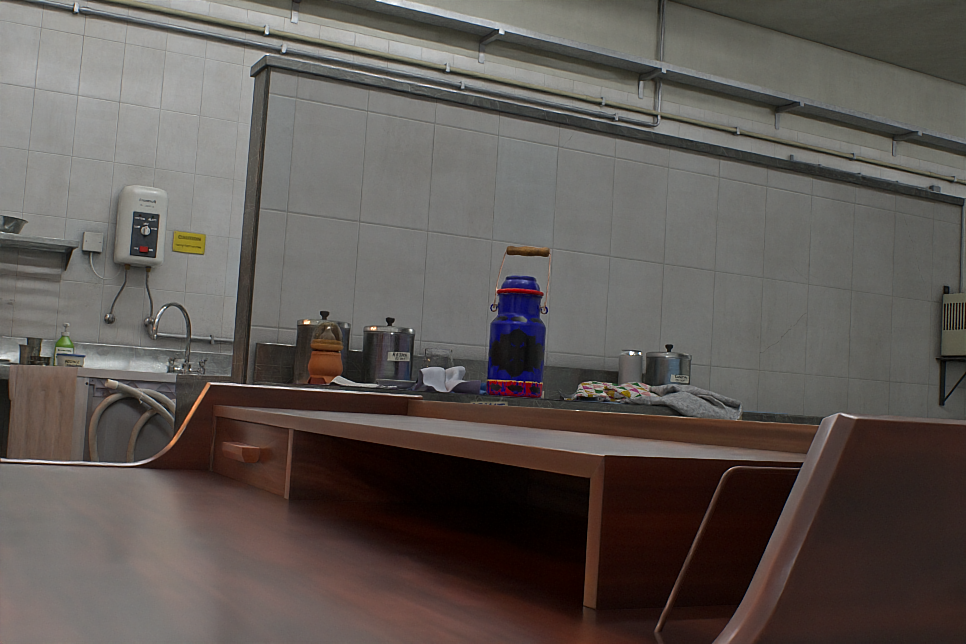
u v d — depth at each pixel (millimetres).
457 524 863
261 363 2823
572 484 1006
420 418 1220
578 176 3321
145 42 5560
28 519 722
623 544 537
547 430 1004
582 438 806
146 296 5524
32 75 5302
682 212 3498
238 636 424
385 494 1013
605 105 6850
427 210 3086
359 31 6106
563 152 3299
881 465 390
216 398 1255
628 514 539
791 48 7589
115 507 826
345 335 2752
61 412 3627
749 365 3604
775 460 592
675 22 7128
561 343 3273
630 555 539
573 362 3291
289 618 465
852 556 382
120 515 779
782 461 584
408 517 892
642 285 3416
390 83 3033
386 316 3018
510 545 754
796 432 755
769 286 3655
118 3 5503
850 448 384
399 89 3046
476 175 3161
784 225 3695
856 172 7836
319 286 2932
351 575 587
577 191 3318
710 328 3534
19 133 5267
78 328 5366
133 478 1082
